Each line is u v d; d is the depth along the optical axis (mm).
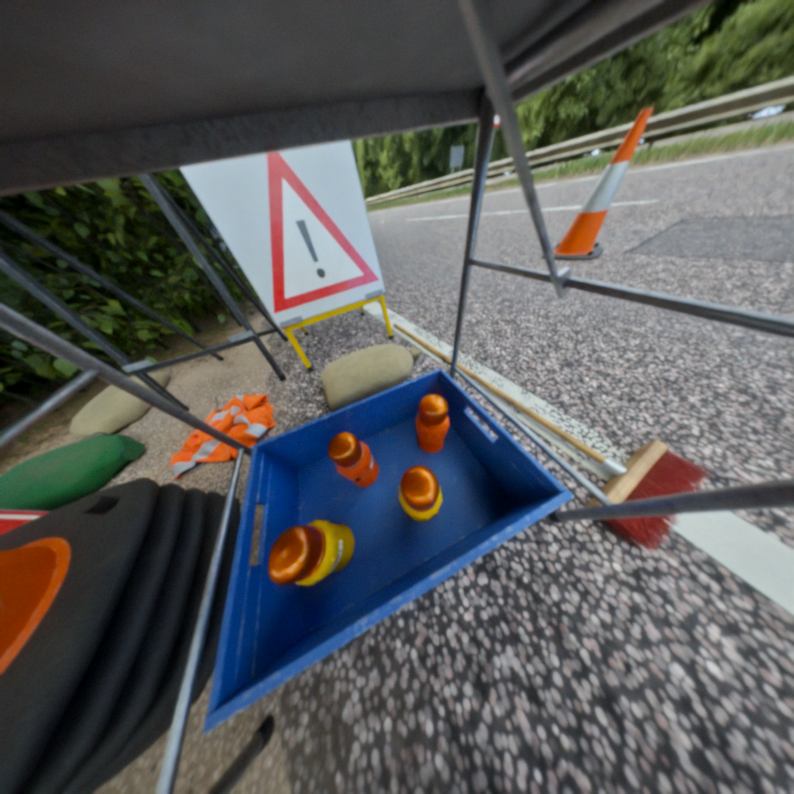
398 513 476
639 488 431
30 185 178
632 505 256
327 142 230
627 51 10089
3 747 187
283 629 326
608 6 129
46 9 87
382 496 509
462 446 572
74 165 180
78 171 182
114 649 262
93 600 260
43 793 200
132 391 292
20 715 199
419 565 396
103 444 720
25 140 163
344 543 412
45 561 289
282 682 213
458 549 323
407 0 118
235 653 245
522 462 358
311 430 491
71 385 230
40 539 329
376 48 149
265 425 723
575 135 12739
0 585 249
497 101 97
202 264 666
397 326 1159
